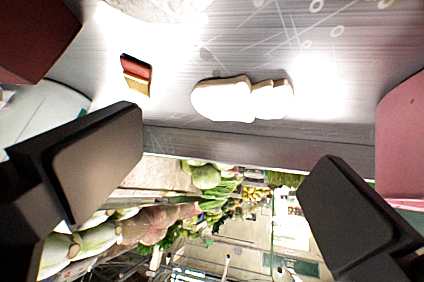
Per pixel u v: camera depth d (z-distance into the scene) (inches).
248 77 4.71
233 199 87.64
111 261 262.33
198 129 9.45
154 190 26.89
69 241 17.15
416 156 3.13
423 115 3.21
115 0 2.82
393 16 2.77
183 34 3.69
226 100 5.39
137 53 4.46
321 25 3.08
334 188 2.41
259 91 4.76
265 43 3.61
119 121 2.04
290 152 8.26
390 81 4.09
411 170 3.15
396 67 3.69
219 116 6.62
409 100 3.58
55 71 5.90
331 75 4.19
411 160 3.20
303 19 3.02
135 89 6.06
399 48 3.27
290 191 142.58
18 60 2.83
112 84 6.17
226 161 8.47
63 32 3.43
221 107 5.88
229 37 3.60
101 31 3.95
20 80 3.03
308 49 3.59
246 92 4.88
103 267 242.95
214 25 3.39
